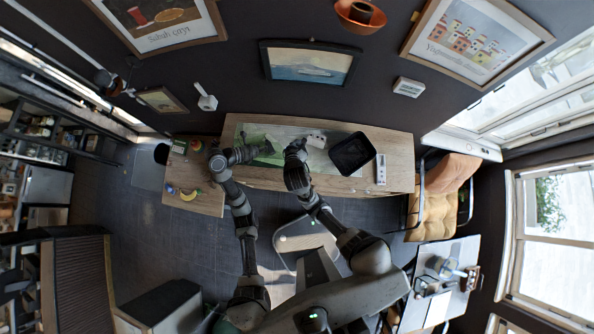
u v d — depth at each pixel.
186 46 0.454
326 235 1.497
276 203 1.801
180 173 1.349
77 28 0.241
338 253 1.467
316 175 0.941
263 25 0.422
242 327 0.417
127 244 1.667
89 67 0.427
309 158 0.956
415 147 1.216
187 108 0.968
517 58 0.241
